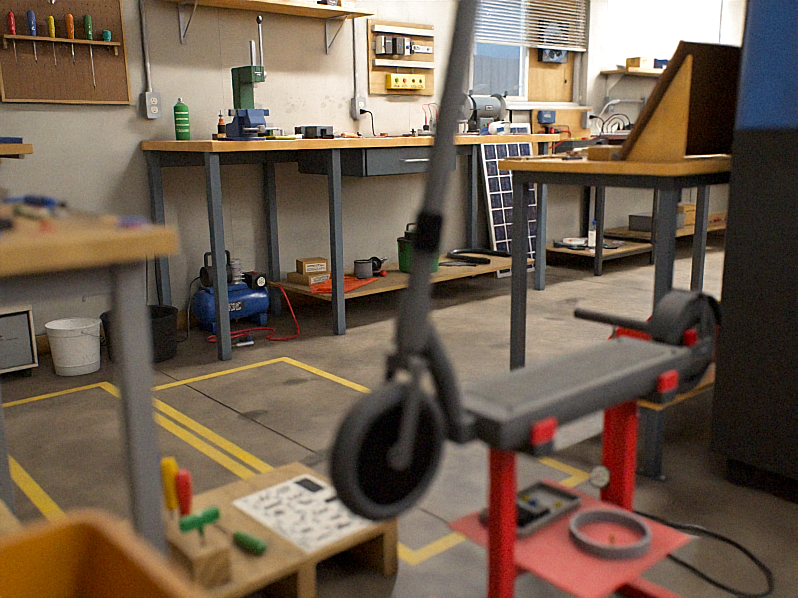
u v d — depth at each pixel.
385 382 1.128
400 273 4.273
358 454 1.085
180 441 2.445
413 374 1.112
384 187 4.562
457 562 1.739
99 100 3.406
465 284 4.862
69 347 3.095
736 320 1.988
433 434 1.179
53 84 3.275
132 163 3.566
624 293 4.530
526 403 1.258
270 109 3.988
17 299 1.006
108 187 3.512
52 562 0.761
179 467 2.255
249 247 4.032
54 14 3.238
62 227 1.126
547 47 5.331
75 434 2.518
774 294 1.905
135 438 1.133
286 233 4.167
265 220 4.070
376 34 4.334
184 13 3.618
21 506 2.038
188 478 1.462
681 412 2.633
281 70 3.995
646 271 5.211
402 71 4.496
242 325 3.791
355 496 1.089
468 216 4.993
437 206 1.110
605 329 3.727
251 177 3.977
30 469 2.261
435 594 1.621
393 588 1.644
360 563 1.740
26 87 3.211
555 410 1.274
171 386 2.976
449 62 1.102
